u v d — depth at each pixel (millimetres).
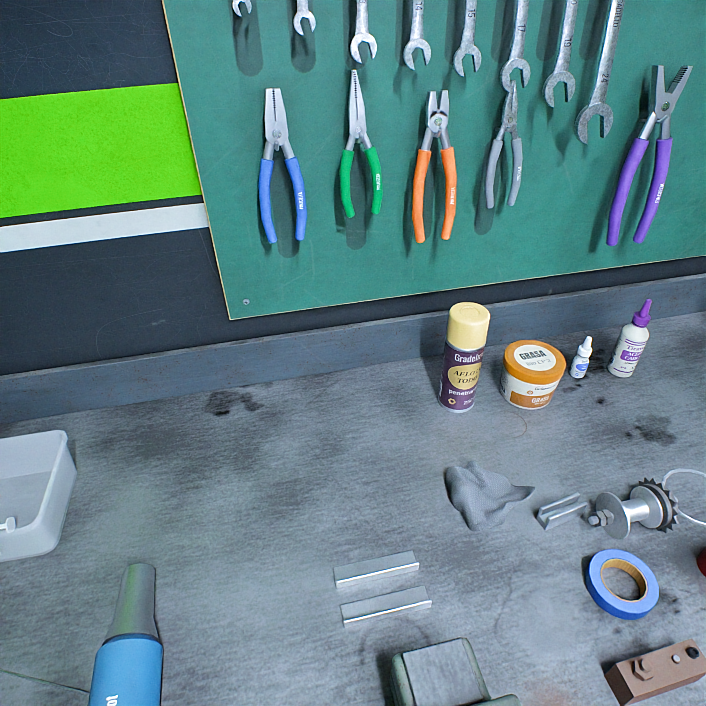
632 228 796
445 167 620
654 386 804
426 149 602
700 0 591
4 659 493
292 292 731
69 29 492
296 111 576
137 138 571
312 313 784
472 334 669
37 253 627
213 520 625
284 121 551
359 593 548
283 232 668
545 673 478
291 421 760
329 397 801
